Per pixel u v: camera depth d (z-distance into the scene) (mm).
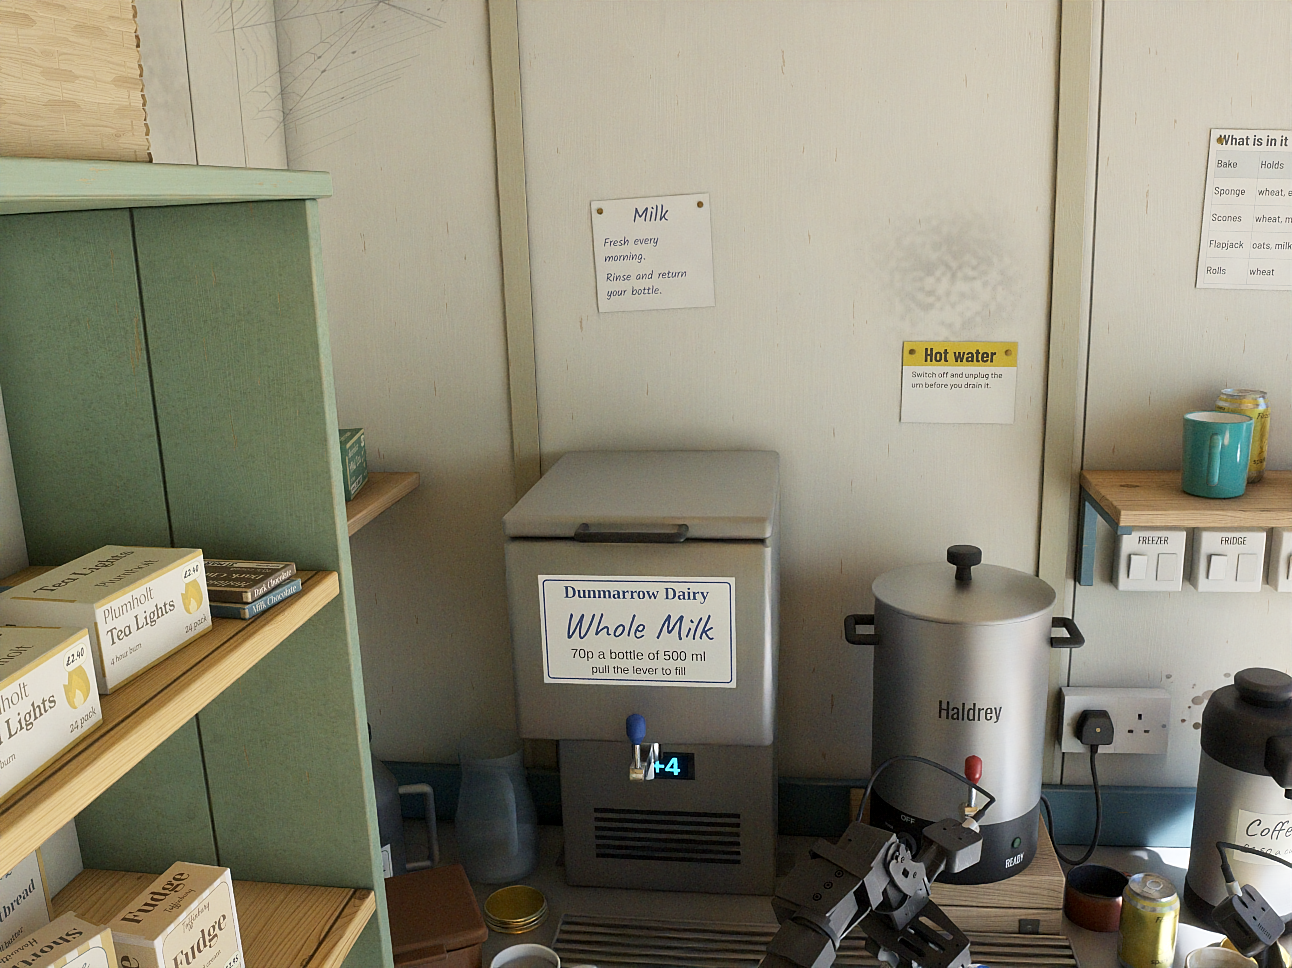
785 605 1643
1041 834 1499
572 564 1274
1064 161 1443
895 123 1468
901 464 1572
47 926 780
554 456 1638
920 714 1363
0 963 739
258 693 1048
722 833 1540
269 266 949
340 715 1041
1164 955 1335
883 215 1498
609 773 1543
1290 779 1304
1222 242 1444
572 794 1559
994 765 1354
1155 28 1398
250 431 987
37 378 1004
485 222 1573
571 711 1317
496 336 1609
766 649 1268
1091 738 1566
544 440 1635
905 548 1599
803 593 1635
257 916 1040
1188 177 1434
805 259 1525
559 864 1646
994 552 1583
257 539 1011
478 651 1728
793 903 992
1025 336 1509
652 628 1278
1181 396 1499
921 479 1573
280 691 1044
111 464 1014
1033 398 1526
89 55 670
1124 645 1589
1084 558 1546
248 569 943
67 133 654
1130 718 1576
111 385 995
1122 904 1359
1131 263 1468
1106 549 1560
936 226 1492
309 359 964
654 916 1521
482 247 1581
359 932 1043
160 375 986
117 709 729
